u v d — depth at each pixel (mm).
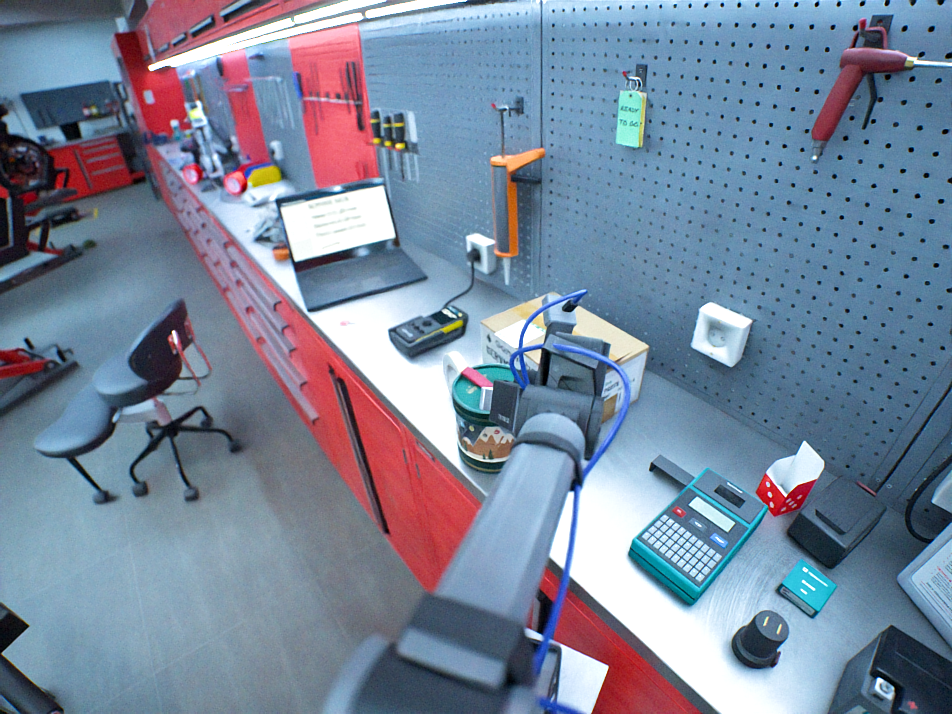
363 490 1667
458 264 1421
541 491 306
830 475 723
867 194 539
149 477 2025
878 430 635
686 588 564
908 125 477
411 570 1590
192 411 2147
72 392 2582
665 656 524
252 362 2755
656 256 855
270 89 2168
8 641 771
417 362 1049
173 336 1627
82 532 1770
